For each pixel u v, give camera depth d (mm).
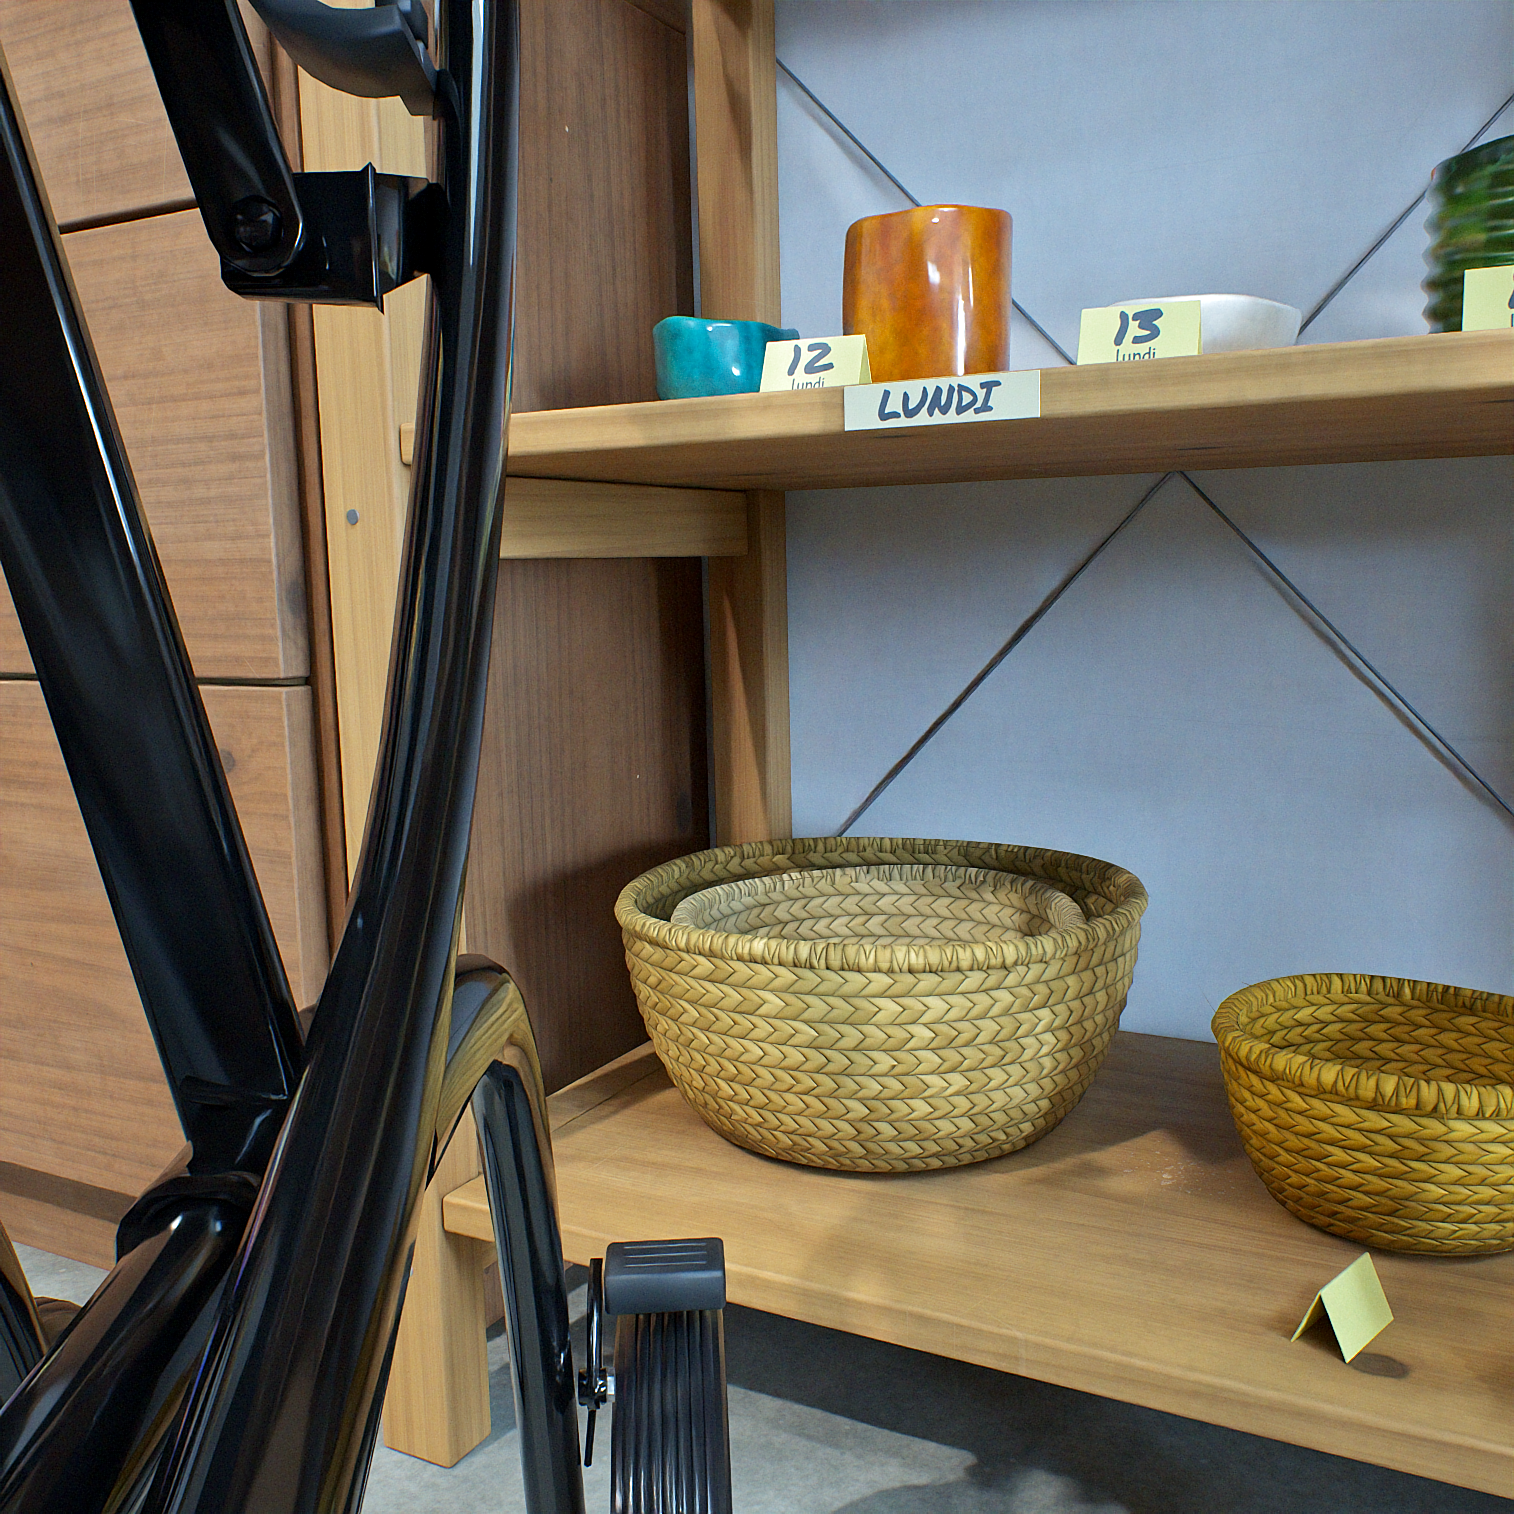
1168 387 485
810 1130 674
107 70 699
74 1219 927
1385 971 839
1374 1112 579
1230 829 870
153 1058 776
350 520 657
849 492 959
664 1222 656
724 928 820
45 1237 944
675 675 990
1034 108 871
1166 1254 615
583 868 903
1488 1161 571
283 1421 138
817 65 932
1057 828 921
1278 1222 642
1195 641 866
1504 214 548
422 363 298
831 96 931
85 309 728
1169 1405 530
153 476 720
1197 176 832
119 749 227
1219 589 856
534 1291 389
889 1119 662
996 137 884
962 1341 567
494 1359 805
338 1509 139
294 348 693
